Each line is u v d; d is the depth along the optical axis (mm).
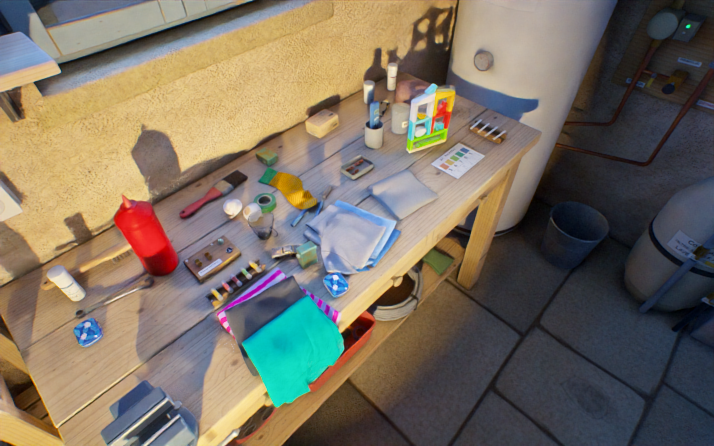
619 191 2051
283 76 1292
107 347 865
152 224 889
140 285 965
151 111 1038
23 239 975
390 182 1185
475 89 1642
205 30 1076
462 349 1777
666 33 1479
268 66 1231
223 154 1261
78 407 783
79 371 831
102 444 739
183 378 818
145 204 885
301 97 1398
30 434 810
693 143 1728
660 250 1696
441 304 1933
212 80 1108
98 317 914
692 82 1595
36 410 1127
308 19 1231
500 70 1527
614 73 1779
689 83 1603
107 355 853
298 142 1350
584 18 1364
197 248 1047
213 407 779
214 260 999
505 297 1953
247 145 1313
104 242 1065
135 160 1066
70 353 857
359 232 1043
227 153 1270
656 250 1720
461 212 1178
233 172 1229
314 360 866
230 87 1166
